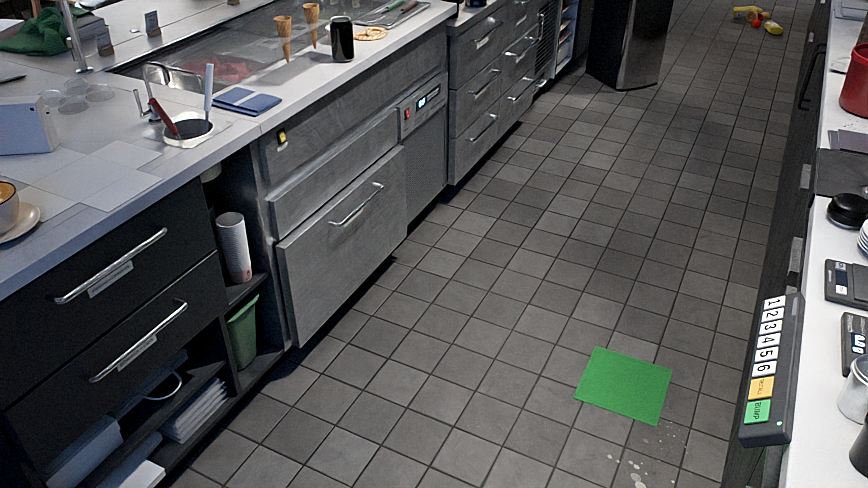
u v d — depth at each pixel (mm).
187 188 1485
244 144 1608
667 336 2309
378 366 2201
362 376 2166
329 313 2214
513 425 2005
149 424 1674
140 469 1713
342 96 1980
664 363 2206
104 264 1335
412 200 2728
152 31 2142
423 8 2359
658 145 3451
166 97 1765
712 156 3351
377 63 2106
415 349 2262
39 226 1278
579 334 2318
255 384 2108
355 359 2227
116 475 1699
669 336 2309
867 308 1000
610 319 2381
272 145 1748
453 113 2719
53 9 2100
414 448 1938
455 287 2526
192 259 1560
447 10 2382
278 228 1870
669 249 2717
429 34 2368
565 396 2095
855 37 2003
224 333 1808
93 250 1302
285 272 1938
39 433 1301
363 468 1884
